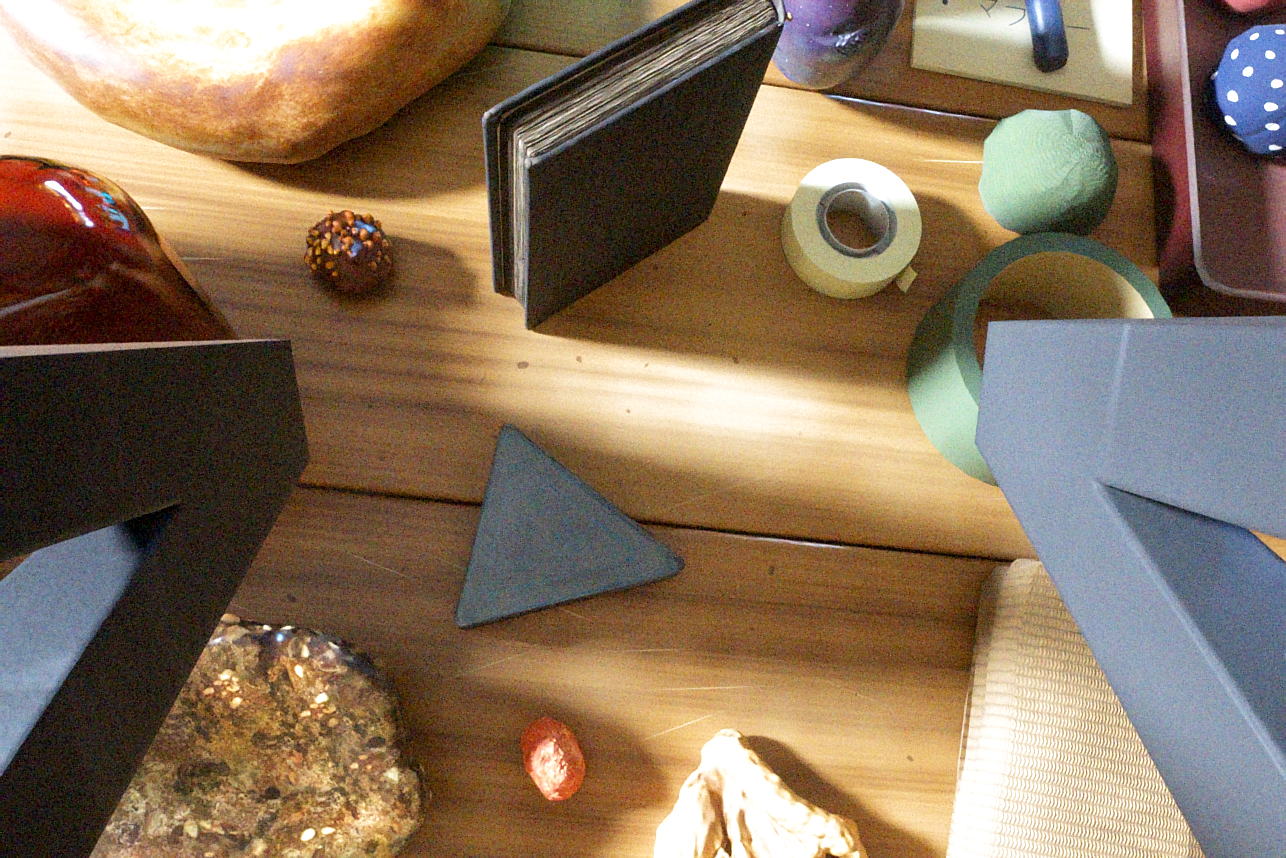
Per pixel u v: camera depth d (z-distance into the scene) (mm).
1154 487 58
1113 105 492
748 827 381
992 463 80
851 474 434
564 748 377
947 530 434
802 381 442
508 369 428
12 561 387
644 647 407
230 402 71
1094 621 66
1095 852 371
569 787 375
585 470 422
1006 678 388
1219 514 52
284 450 80
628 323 439
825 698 411
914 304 456
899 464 438
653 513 421
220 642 329
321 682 336
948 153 476
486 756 391
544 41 465
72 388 55
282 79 398
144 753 62
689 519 422
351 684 338
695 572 417
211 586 69
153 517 65
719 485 427
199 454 67
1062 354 68
